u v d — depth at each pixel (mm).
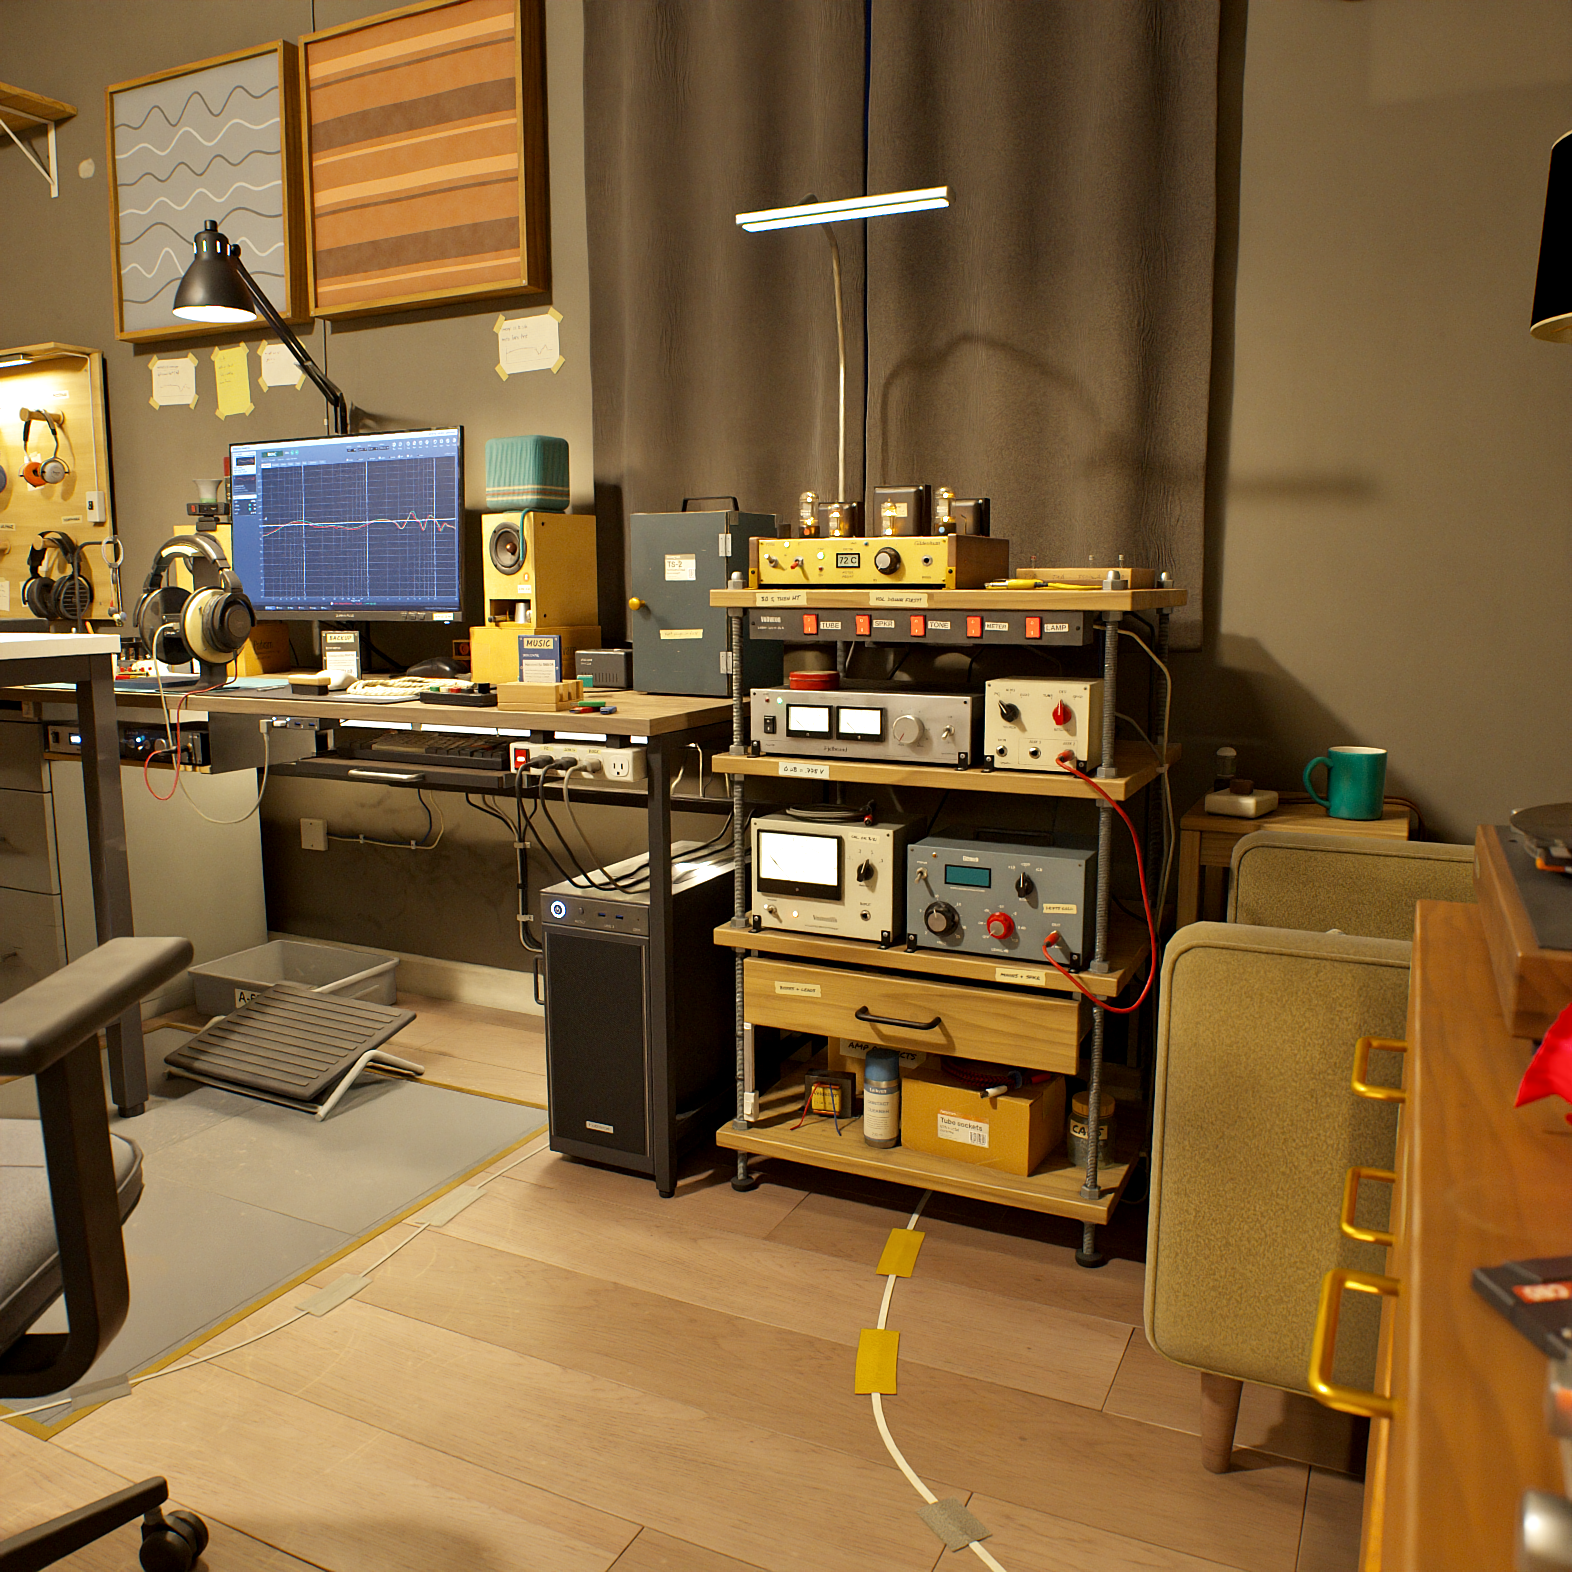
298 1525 1276
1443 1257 521
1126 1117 2034
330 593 2577
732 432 2373
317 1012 2519
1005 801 2315
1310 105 1949
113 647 2171
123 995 887
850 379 2265
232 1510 1295
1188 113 2000
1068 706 1685
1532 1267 489
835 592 1786
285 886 3130
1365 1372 1218
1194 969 1245
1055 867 1722
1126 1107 2073
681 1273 1767
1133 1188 2009
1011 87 2074
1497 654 1943
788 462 2386
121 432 3172
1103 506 2083
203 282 2117
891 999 1833
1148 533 2094
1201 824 1834
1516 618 1926
